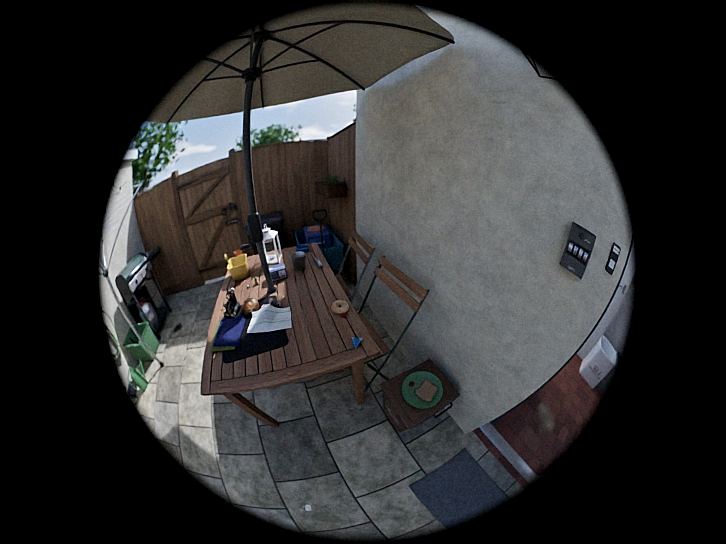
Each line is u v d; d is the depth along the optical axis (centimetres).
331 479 57.0
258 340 67.9
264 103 94.0
